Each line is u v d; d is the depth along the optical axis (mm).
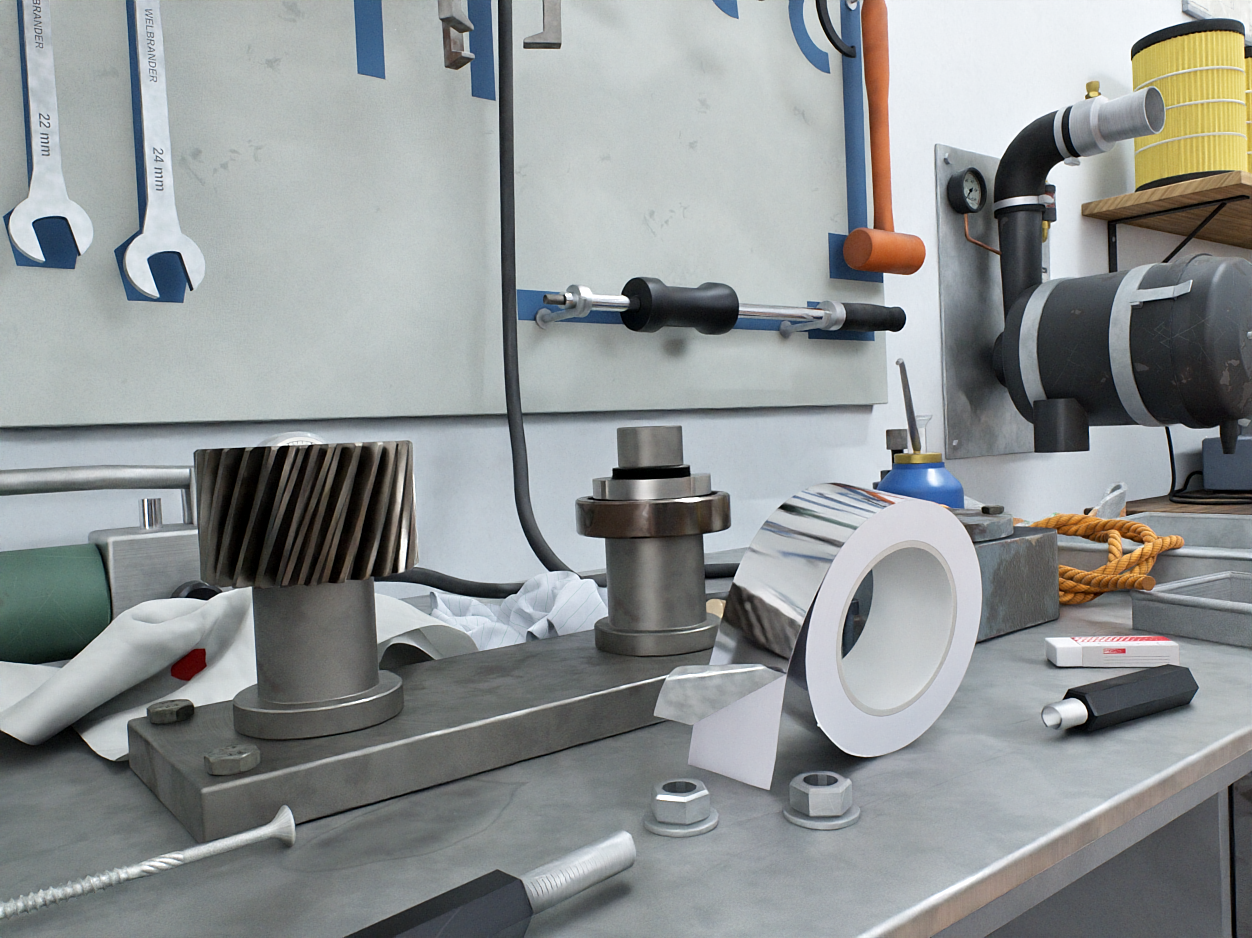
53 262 694
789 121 1160
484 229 908
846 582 381
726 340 1096
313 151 809
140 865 314
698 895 293
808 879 300
